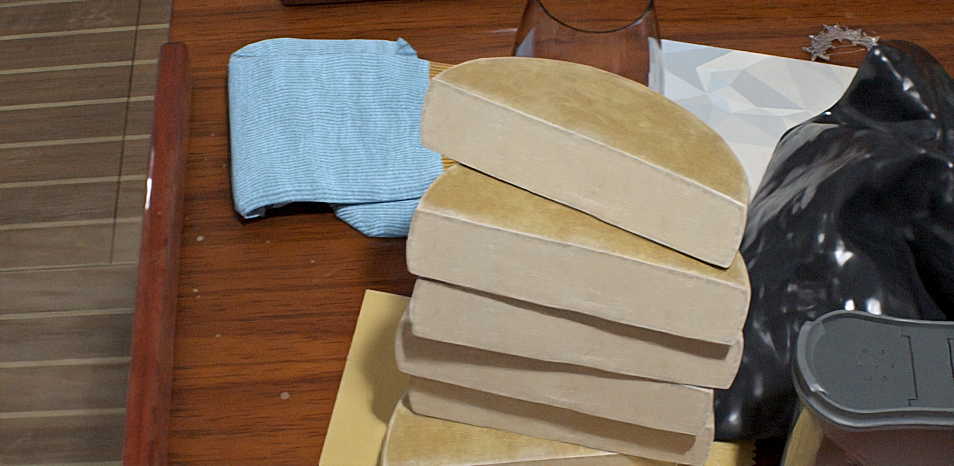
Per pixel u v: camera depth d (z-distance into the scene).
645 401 0.595
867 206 0.693
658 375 0.583
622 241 0.554
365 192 0.742
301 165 0.740
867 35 0.839
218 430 0.671
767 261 0.692
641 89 0.601
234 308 0.715
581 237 0.552
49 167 1.776
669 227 0.551
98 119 1.827
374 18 0.845
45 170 1.773
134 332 0.669
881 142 0.698
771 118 0.797
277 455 0.663
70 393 1.570
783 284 0.677
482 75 0.579
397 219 0.740
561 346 0.580
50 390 1.572
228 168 0.772
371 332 0.705
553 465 0.632
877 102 0.773
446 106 0.569
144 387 0.649
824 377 0.562
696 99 0.805
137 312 0.676
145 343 0.664
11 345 1.609
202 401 0.681
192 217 0.751
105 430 1.542
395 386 0.686
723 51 0.829
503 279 0.561
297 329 0.707
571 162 0.557
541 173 0.564
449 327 0.581
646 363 0.580
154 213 0.713
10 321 1.630
